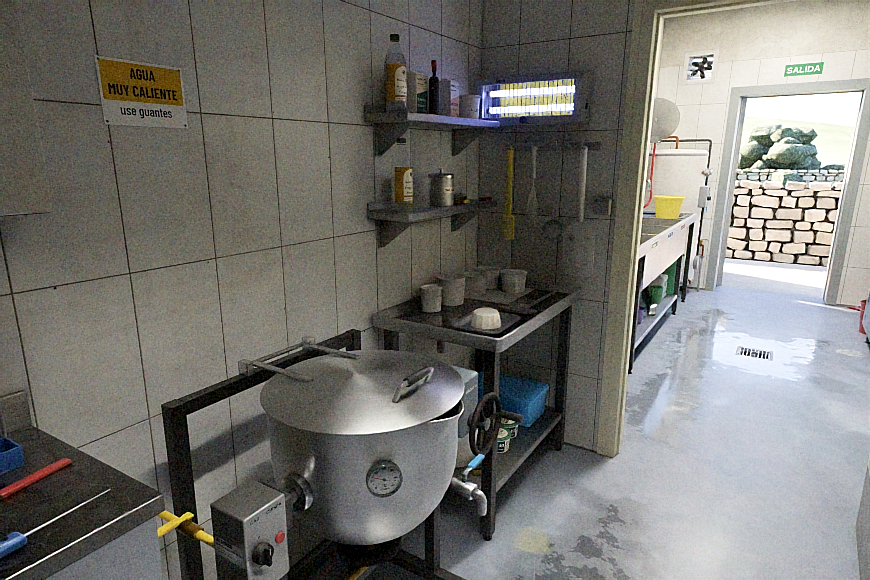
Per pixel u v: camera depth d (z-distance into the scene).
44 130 1.190
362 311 2.182
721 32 5.617
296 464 1.287
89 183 1.276
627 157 2.438
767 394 3.512
